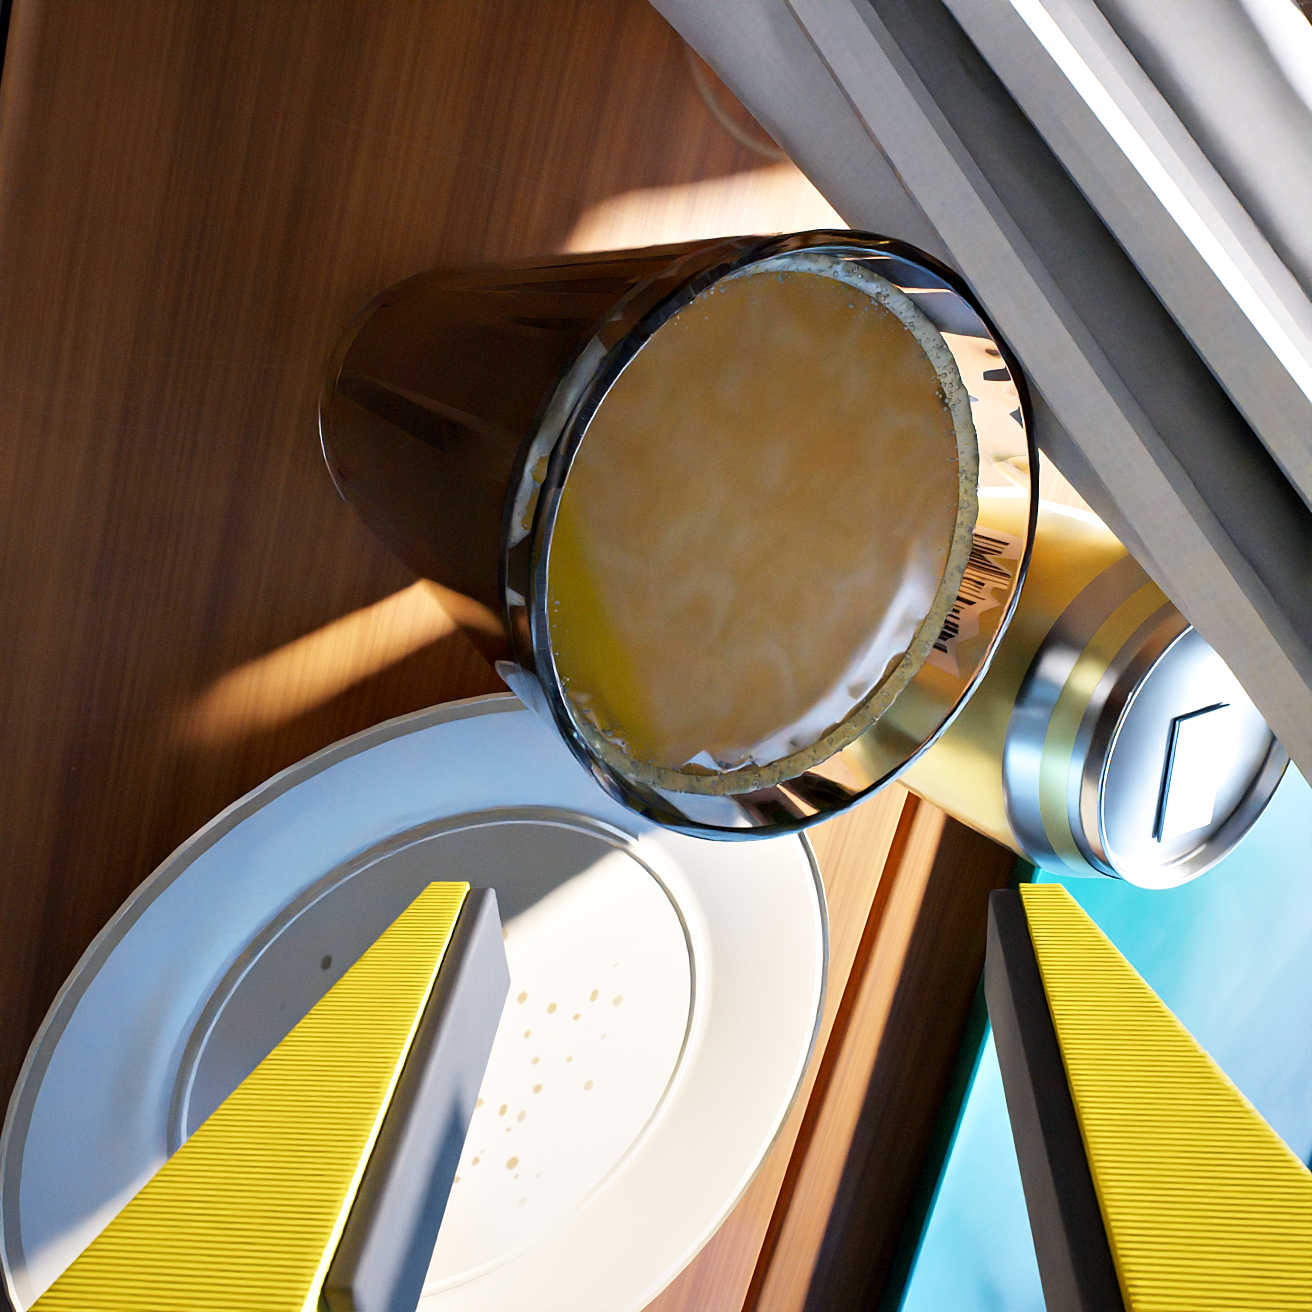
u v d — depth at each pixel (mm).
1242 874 444
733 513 150
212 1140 69
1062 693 197
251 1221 63
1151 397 142
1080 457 158
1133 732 198
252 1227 63
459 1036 79
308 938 253
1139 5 147
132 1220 64
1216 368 128
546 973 289
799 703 166
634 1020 308
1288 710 125
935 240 163
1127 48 146
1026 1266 453
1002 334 136
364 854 253
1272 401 124
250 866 234
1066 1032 70
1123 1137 63
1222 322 126
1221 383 129
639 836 289
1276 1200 59
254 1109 70
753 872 303
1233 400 129
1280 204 142
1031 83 134
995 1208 429
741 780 163
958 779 217
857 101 137
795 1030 325
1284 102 141
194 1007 244
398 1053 73
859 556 163
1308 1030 512
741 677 159
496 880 273
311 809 235
